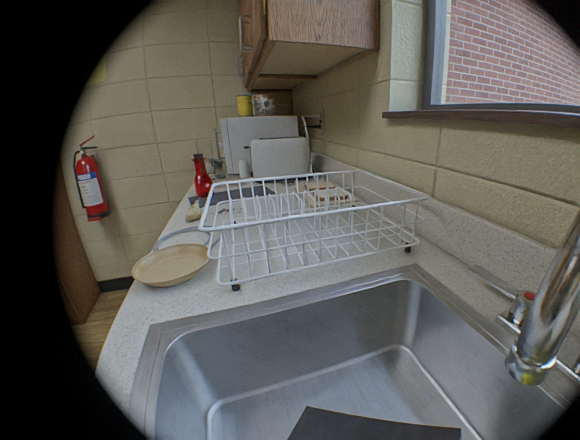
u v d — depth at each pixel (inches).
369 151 32.83
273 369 15.79
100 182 54.41
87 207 53.00
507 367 5.20
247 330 14.31
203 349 13.59
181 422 10.49
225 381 14.70
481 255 17.88
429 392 15.61
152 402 9.01
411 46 25.57
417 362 17.81
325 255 20.94
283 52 29.58
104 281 65.38
